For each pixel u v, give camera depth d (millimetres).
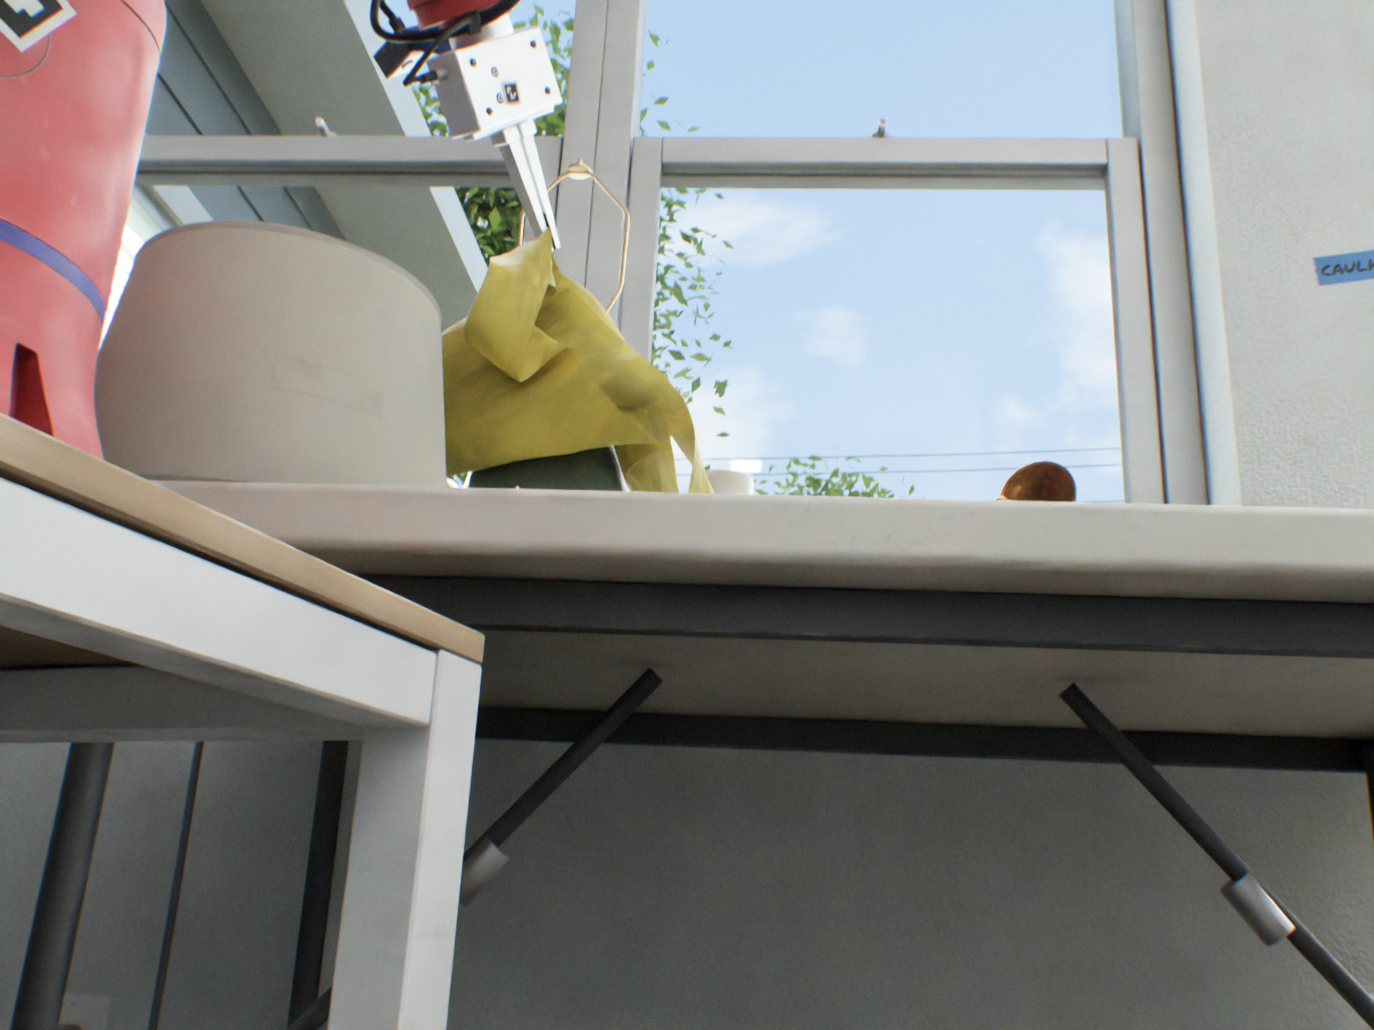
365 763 582
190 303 815
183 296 819
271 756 1319
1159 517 693
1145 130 1594
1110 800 1250
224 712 623
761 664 971
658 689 1094
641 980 1226
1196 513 693
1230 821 1237
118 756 1329
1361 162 1454
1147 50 1631
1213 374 1434
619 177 1622
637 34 1692
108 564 405
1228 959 1198
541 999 1226
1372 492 1331
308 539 723
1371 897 1207
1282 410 1366
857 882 1241
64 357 513
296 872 1280
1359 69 1492
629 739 1207
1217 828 1235
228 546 455
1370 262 1413
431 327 919
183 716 631
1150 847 1234
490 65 1021
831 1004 1208
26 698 673
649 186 1622
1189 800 1245
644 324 1561
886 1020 1200
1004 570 697
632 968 1230
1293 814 1235
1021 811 1252
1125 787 1253
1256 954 1198
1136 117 1615
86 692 659
